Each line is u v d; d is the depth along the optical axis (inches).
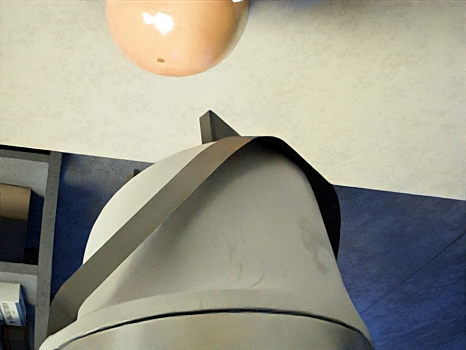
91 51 12.55
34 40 11.90
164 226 4.07
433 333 158.40
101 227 4.77
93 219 71.50
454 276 113.65
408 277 108.10
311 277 3.58
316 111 15.68
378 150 17.81
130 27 8.90
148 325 2.93
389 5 12.53
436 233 91.41
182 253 3.79
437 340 169.34
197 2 8.61
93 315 3.12
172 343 2.81
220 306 3.02
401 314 131.24
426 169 19.29
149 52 9.15
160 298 3.05
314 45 13.44
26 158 53.12
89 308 4.17
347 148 17.47
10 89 13.08
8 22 11.26
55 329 3.40
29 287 47.24
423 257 100.00
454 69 14.79
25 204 55.37
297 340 2.97
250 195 4.13
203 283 3.48
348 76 14.58
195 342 2.81
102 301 4.00
